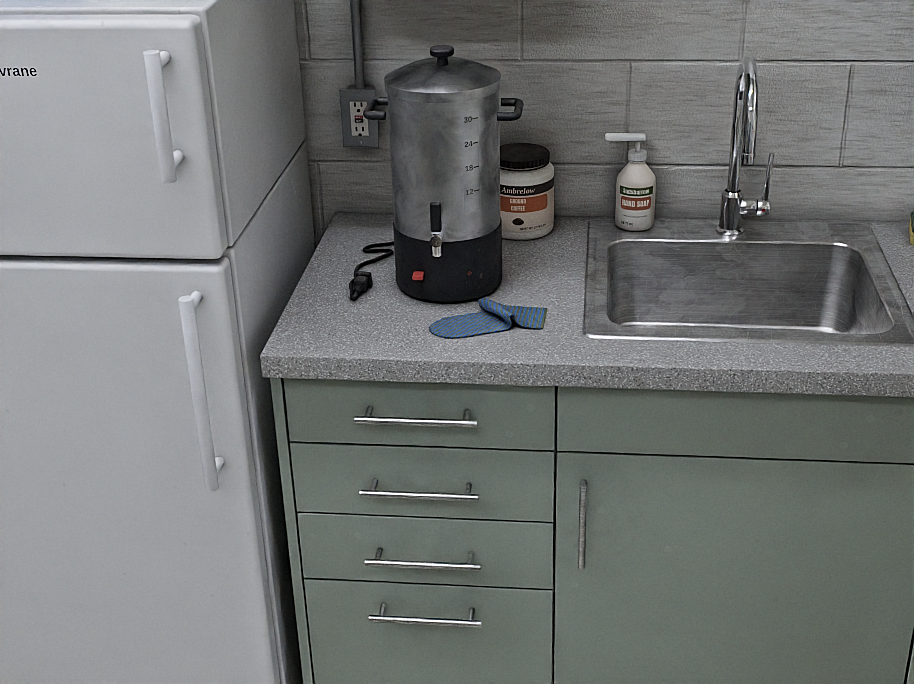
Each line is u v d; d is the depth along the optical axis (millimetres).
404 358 1973
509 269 2267
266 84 2121
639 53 2330
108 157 1833
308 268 2293
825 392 1918
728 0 2269
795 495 2056
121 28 1741
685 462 2049
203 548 2150
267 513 2204
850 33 2273
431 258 2103
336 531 2188
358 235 2427
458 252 2096
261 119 2095
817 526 2079
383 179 2499
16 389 2039
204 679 2291
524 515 2131
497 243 2146
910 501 2038
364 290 2187
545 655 2268
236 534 2129
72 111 1805
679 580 2159
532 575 2188
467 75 2001
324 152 2485
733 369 1917
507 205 2351
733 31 2293
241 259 1999
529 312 2102
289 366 1997
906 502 2040
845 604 2146
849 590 2132
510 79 2378
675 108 2370
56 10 1805
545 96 2386
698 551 2127
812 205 2430
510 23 2329
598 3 2295
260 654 2248
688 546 2125
